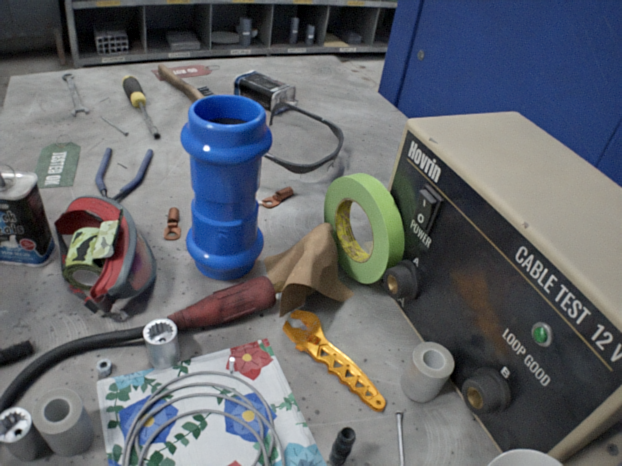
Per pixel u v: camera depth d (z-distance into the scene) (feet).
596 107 2.077
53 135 2.433
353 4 11.116
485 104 2.755
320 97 3.246
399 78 3.458
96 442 1.226
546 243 1.091
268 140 1.484
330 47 11.660
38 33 9.319
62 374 1.372
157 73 3.221
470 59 2.792
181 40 10.343
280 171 2.438
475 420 1.451
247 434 1.321
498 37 2.550
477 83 2.781
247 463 1.252
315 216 2.181
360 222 2.192
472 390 1.322
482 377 1.306
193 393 1.389
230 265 1.694
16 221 1.545
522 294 1.177
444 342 1.529
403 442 1.365
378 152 2.740
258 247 1.771
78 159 2.286
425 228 1.488
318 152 2.643
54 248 1.766
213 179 1.476
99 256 1.498
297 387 1.473
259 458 1.269
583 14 2.024
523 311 1.182
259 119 1.426
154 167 2.316
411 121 1.509
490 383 1.281
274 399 1.425
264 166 2.455
